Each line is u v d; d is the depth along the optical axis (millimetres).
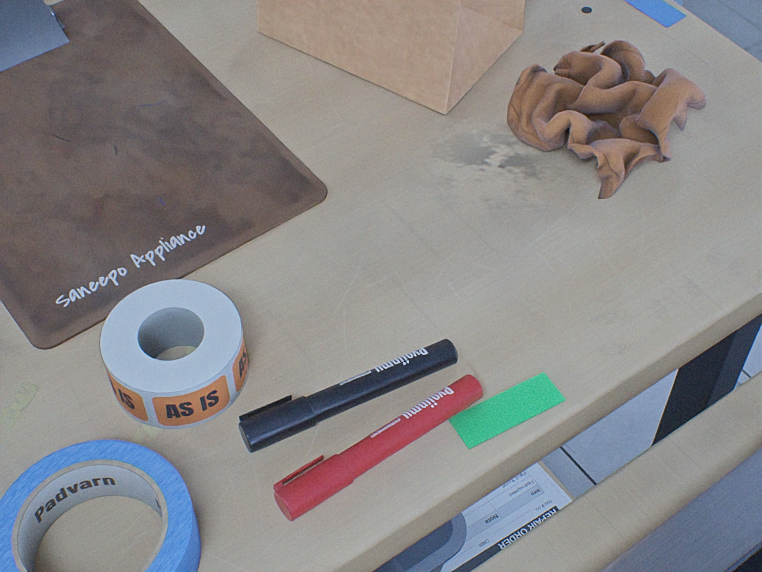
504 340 712
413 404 682
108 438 667
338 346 709
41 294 733
